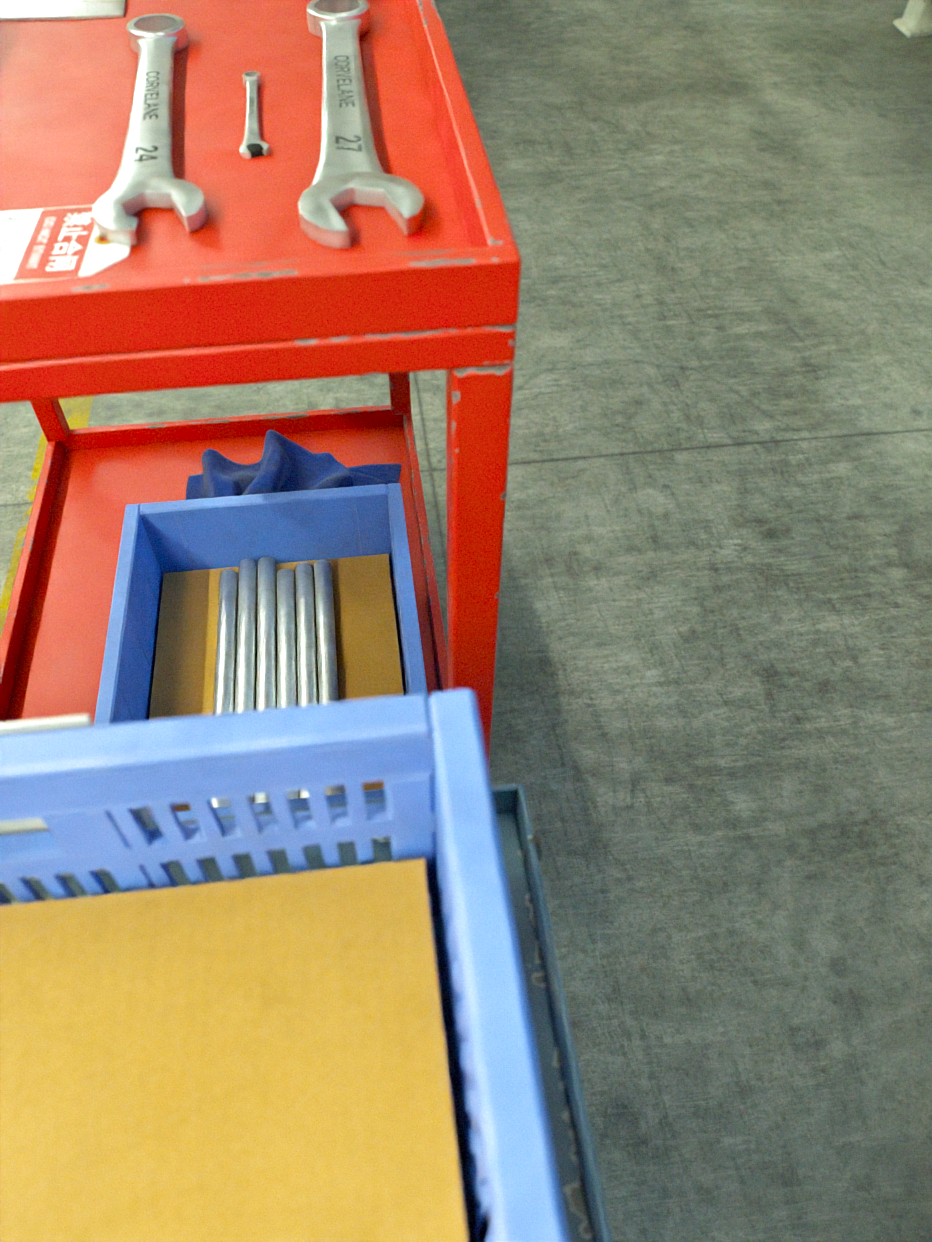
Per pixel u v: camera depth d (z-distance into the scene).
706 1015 0.982
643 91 2.505
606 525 1.445
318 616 0.981
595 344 1.749
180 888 0.356
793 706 1.229
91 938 0.343
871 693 1.242
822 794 1.147
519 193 2.126
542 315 1.810
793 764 1.174
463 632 0.542
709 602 1.344
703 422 1.602
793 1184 0.881
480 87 2.520
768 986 1.000
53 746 0.293
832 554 1.404
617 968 1.013
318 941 0.342
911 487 1.498
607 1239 0.315
